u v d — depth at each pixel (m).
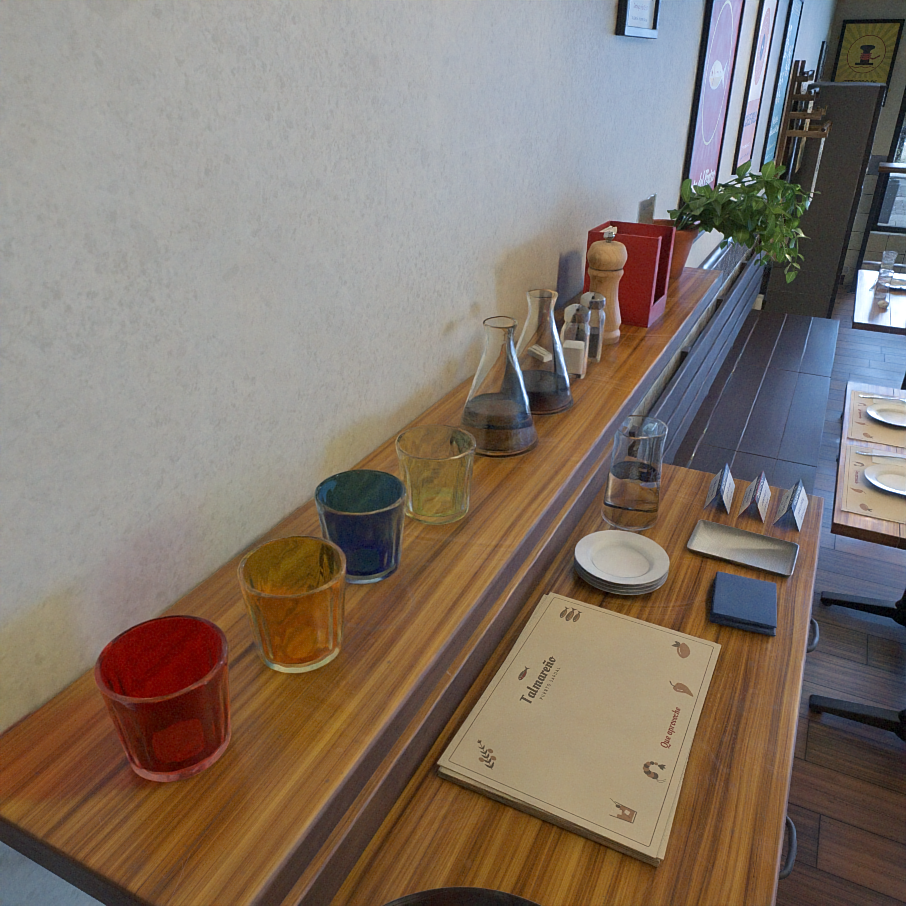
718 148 2.283
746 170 1.380
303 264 0.621
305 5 0.560
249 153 0.540
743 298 3.558
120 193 0.451
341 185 0.645
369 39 0.638
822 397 3.229
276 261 0.590
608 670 1.132
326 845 0.818
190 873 0.377
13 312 0.407
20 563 0.442
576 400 0.902
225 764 0.435
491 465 0.757
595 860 0.881
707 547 1.443
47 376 0.433
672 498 1.609
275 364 0.616
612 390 0.931
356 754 0.442
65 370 0.443
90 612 0.497
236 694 0.483
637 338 1.105
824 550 3.032
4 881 0.480
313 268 0.634
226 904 0.363
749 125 2.792
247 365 0.585
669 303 1.265
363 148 0.663
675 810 0.940
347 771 0.432
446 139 0.792
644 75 1.418
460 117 0.809
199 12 0.475
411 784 0.971
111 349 0.469
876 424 2.297
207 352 0.544
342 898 0.839
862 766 2.104
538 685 1.104
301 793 0.418
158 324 0.498
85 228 0.435
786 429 2.946
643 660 1.152
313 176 0.609
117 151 0.443
